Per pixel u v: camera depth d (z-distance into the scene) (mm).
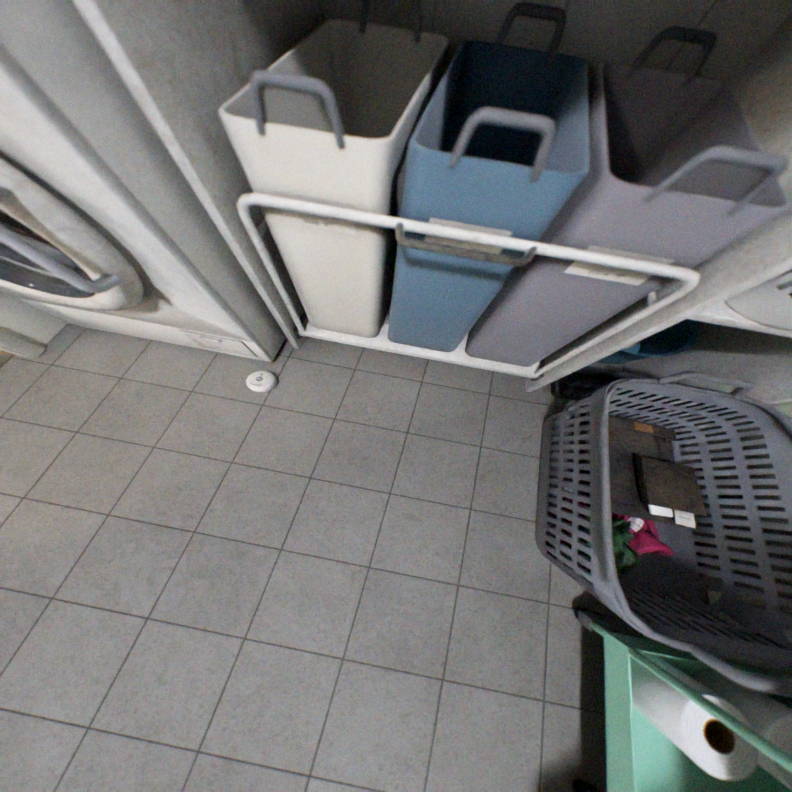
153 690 493
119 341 776
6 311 664
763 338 630
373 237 400
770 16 386
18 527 582
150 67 249
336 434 703
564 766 484
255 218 445
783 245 299
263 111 274
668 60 439
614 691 443
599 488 459
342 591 569
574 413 607
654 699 408
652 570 615
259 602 554
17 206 288
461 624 558
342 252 438
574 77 422
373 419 726
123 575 559
